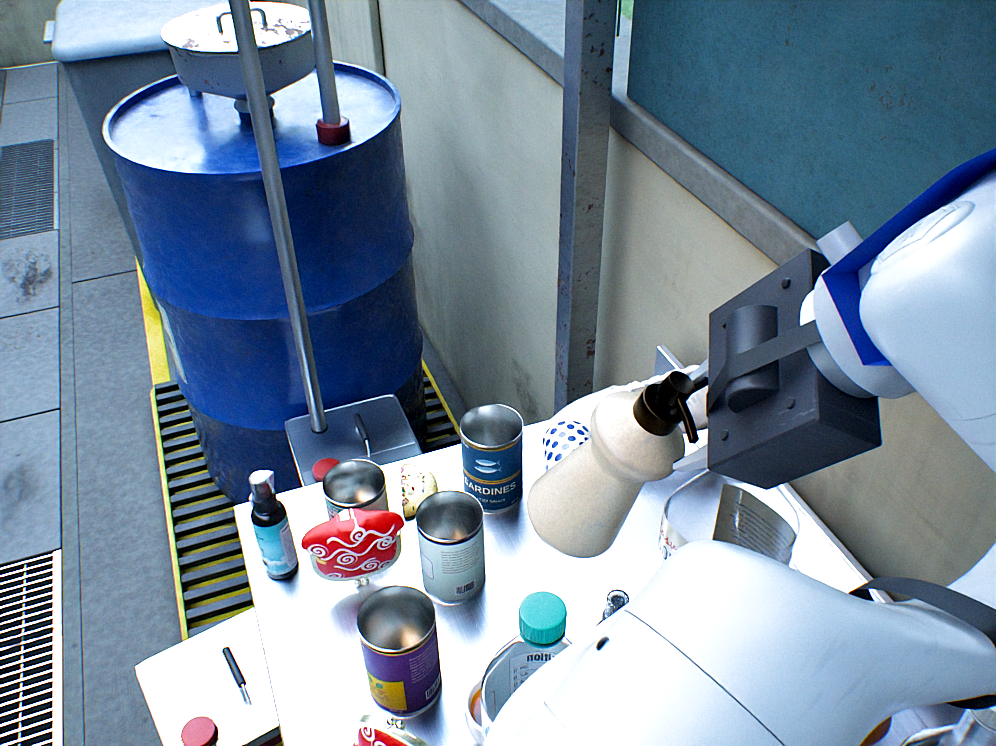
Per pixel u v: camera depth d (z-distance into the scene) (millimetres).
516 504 1110
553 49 1398
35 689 1908
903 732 869
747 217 1013
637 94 1206
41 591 2106
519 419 1072
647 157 1222
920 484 868
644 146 1197
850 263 410
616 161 1312
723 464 498
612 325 1466
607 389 1175
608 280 1438
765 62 936
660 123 1166
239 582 1991
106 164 2560
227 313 1759
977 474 796
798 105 904
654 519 1088
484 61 1737
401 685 857
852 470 963
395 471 1160
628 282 1371
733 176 1046
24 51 4792
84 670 1928
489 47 1693
